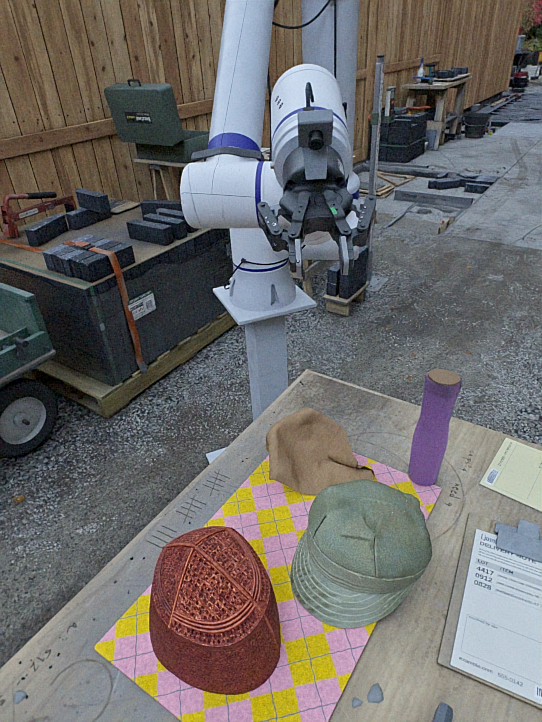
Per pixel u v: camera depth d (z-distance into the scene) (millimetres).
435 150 6524
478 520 770
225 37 833
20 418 1965
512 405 2182
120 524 1740
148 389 2406
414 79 6766
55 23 2613
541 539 731
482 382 2326
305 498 821
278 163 604
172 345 2466
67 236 2465
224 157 756
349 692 583
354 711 566
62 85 2737
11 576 1590
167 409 2269
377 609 644
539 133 7158
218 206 748
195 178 743
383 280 3290
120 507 1802
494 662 597
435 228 4389
